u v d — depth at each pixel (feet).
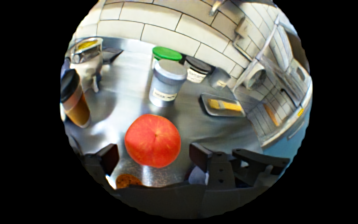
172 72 0.537
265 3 0.324
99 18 0.579
